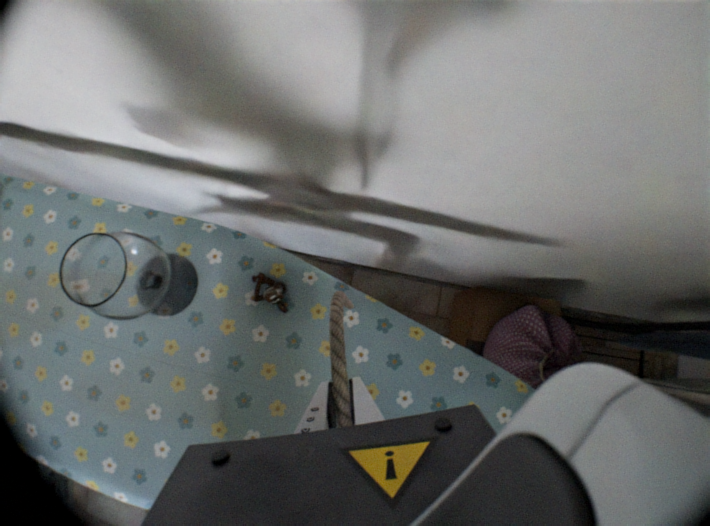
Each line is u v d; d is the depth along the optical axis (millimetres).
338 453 111
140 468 432
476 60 251
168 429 449
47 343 461
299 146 446
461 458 103
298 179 563
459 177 442
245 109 381
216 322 490
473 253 814
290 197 667
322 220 790
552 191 429
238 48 285
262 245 525
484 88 278
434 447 109
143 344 474
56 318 471
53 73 369
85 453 428
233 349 483
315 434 122
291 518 85
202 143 495
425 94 300
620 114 272
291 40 266
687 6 173
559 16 202
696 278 663
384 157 429
